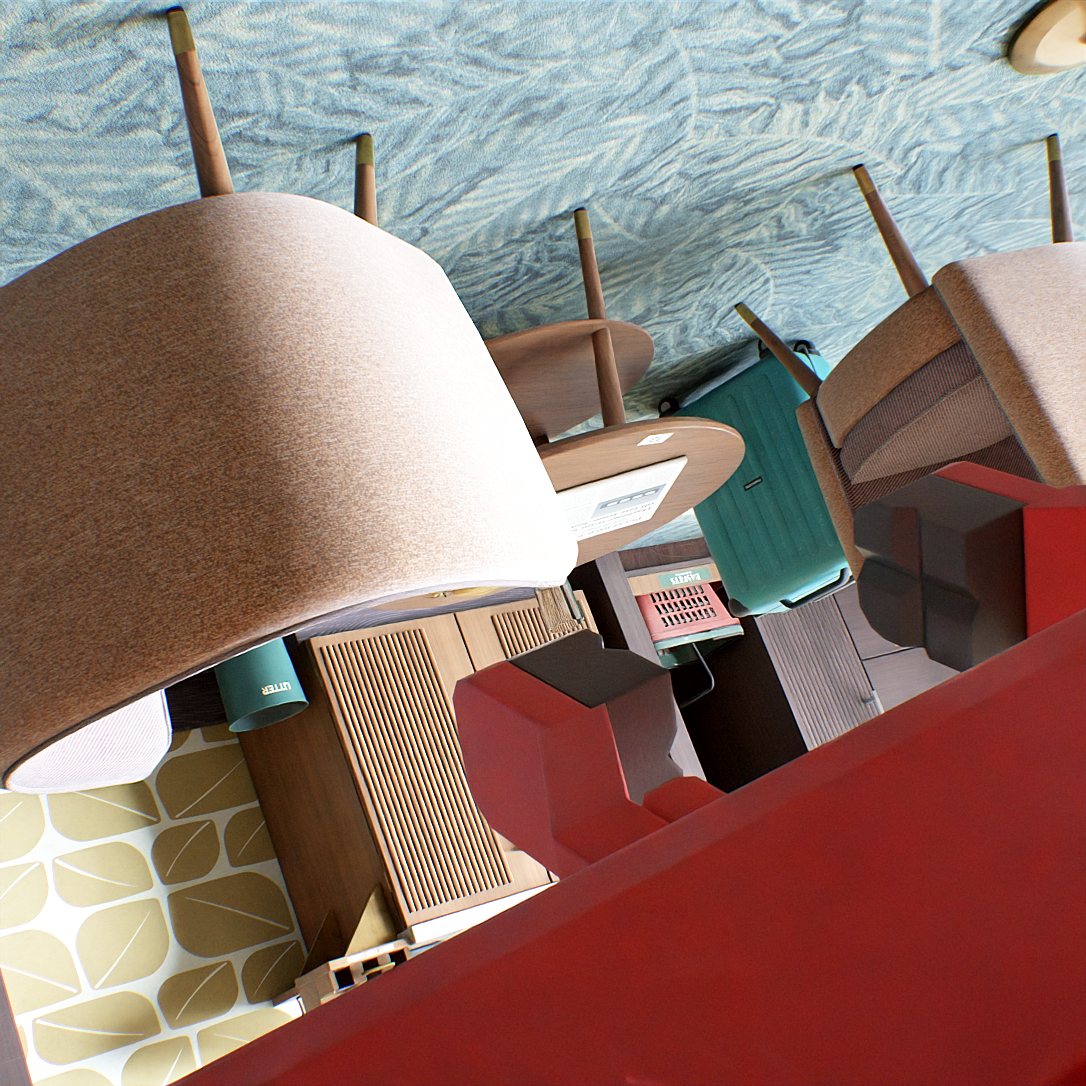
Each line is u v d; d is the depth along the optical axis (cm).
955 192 344.2
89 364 191.9
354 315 198.0
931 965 11.0
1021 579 19.5
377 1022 11.2
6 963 423.7
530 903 12.3
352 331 196.4
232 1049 444.7
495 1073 10.6
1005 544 19.1
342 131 242.3
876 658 553.2
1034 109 319.7
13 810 440.0
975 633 19.3
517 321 327.4
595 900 12.1
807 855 12.2
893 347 323.1
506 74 243.5
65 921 435.5
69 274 196.3
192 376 188.4
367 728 442.5
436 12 223.3
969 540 18.8
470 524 193.4
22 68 204.3
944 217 354.9
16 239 238.8
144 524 185.0
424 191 266.9
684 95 267.5
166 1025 438.3
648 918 11.8
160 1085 431.4
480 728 17.3
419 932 423.6
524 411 313.8
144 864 452.4
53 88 210.0
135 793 459.0
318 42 220.4
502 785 17.4
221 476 184.5
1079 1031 10.3
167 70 214.7
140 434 187.6
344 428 188.8
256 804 476.2
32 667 188.2
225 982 451.0
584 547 324.2
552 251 303.7
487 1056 10.8
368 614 467.0
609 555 506.3
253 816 474.3
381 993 11.5
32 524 190.6
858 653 550.0
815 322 387.5
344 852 444.2
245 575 181.1
